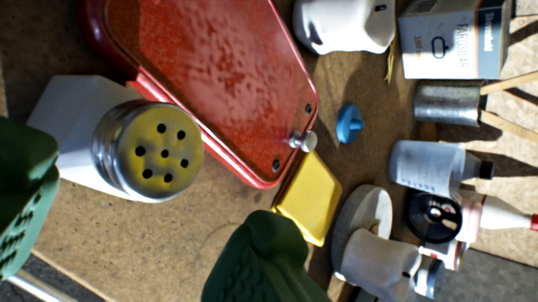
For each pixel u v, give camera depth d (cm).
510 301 84.3
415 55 50.9
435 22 46.0
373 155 50.0
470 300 87.8
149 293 24.5
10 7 16.1
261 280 7.3
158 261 24.7
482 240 92.1
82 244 20.4
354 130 41.6
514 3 49.0
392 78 50.7
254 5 25.6
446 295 90.8
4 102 16.5
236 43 24.8
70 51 18.3
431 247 75.3
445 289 92.0
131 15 18.9
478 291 88.6
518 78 48.1
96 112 13.3
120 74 20.2
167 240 24.9
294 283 7.5
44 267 99.6
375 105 47.8
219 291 8.4
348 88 41.3
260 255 8.0
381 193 48.2
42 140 6.1
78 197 19.8
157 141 12.6
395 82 51.8
